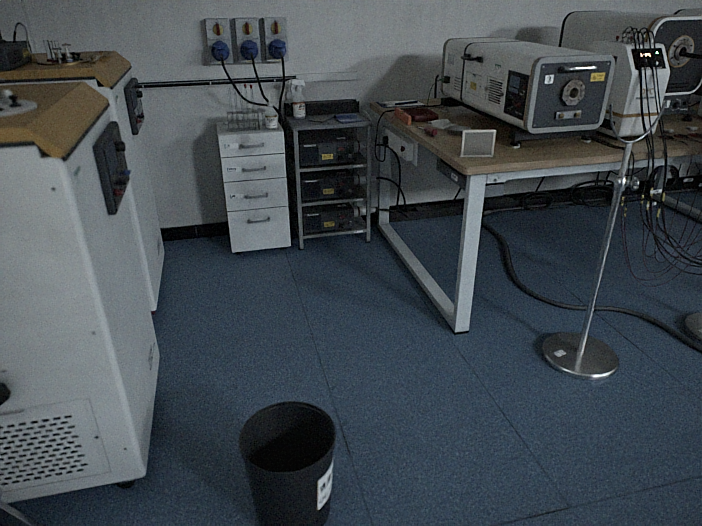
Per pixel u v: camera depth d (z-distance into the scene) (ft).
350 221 10.206
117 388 4.674
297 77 9.782
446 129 8.043
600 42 7.426
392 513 5.091
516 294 8.683
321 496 4.692
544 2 10.334
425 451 5.767
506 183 11.944
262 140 9.118
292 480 4.379
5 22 8.291
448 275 9.275
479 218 6.903
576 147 7.086
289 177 10.222
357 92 10.252
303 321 8.036
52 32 8.652
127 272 5.479
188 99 9.590
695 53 7.814
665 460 5.629
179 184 10.229
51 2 8.471
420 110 8.990
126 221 5.747
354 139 10.528
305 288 8.918
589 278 9.135
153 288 7.855
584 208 12.000
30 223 3.880
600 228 11.007
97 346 4.446
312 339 7.623
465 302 7.468
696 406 6.344
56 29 8.647
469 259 7.156
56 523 5.028
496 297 8.605
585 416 6.213
